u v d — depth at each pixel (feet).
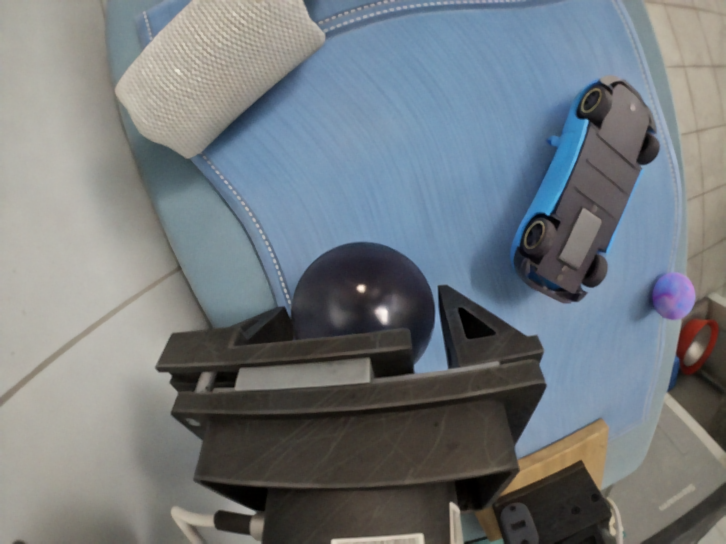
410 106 0.497
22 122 0.298
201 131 0.399
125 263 0.525
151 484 0.398
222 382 0.319
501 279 0.606
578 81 0.460
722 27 1.902
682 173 0.509
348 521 0.187
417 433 0.223
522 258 0.491
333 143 0.521
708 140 2.705
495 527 0.880
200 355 0.310
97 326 0.419
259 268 0.608
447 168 0.534
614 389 0.720
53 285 0.348
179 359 0.310
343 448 0.224
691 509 1.241
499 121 0.500
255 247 0.583
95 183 0.476
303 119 0.505
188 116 0.364
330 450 0.224
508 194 0.547
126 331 0.482
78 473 0.282
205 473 0.218
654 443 1.976
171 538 0.373
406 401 0.234
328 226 0.570
